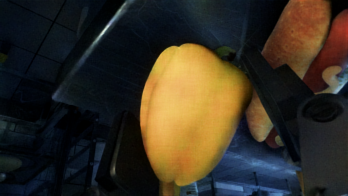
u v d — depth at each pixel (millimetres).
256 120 201
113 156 92
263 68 84
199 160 95
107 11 168
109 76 199
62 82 206
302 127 61
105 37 164
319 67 132
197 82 90
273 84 75
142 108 107
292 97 67
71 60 206
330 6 114
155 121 93
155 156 95
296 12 124
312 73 137
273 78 77
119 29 159
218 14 154
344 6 127
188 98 89
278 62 144
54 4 1162
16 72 1297
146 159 110
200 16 154
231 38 172
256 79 83
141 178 99
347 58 120
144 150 112
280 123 74
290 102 68
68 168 1825
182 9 149
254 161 3469
